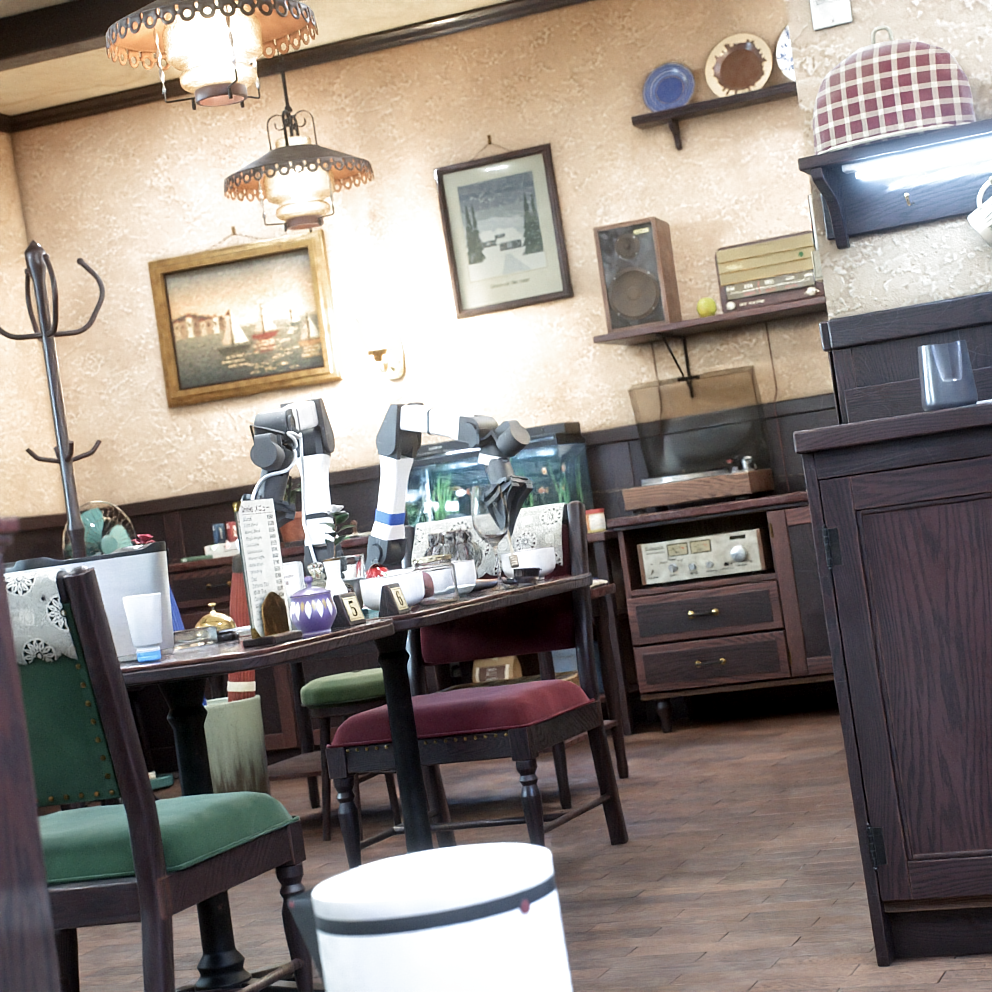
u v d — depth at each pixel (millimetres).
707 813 5320
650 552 7233
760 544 7094
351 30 7850
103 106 8362
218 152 8217
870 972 3420
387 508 5000
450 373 7922
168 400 8314
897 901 3455
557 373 7774
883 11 3823
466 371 7899
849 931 3741
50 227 8490
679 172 7581
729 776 5939
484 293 7846
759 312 7137
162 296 8283
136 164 8343
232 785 5722
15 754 2092
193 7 4266
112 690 3106
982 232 3683
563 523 5095
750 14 7469
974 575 3375
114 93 8322
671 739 7036
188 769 3727
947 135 3623
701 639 7168
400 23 7849
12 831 2072
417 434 4999
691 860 4677
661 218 7611
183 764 3730
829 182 3747
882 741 3430
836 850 4552
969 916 3447
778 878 4324
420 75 7911
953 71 3656
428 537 4922
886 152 3661
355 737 4740
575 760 6833
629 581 7238
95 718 3130
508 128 7799
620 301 7363
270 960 4239
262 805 3507
